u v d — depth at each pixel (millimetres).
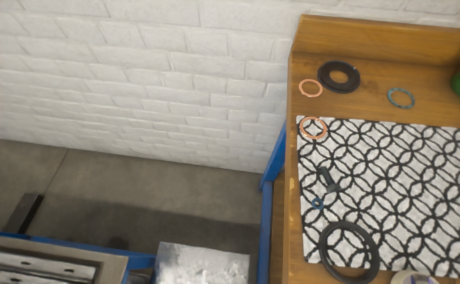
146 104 837
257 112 791
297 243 321
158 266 704
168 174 1309
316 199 340
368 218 334
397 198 348
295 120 422
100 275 538
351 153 385
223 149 1090
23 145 1392
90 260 553
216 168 1330
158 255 718
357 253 311
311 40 481
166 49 594
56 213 1199
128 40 586
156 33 554
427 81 472
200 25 522
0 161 1340
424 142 397
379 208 341
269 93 690
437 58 478
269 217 1021
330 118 420
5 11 563
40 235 1146
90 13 531
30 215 1169
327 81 463
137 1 489
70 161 1343
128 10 511
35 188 1263
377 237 321
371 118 426
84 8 522
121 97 822
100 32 578
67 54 662
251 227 1173
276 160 876
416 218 334
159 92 763
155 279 687
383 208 341
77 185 1273
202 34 539
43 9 538
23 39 634
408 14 439
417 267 304
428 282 272
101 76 729
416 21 448
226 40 546
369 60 501
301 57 504
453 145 395
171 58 624
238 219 1192
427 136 403
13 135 1323
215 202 1234
